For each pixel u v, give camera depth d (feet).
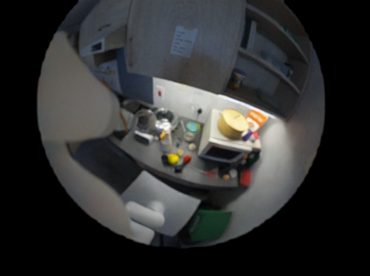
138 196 1.072
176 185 3.291
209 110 2.751
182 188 3.180
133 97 3.586
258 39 1.175
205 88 1.309
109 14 0.843
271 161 1.032
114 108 0.303
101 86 0.220
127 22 0.987
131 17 0.913
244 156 1.592
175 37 1.019
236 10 0.536
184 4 0.689
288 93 1.032
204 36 0.911
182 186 3.274
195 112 2.967
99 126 0.204
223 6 0.567
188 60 1.160
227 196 1.680
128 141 2.076
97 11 0.695
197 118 3.081
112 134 2.065
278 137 1.147
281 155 0.809
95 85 0.174
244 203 0.832
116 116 0.323
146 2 0.715
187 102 2.852
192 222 0.944
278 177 0.528
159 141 2.300
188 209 0.983
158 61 1.296
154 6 0.763
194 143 2.408
